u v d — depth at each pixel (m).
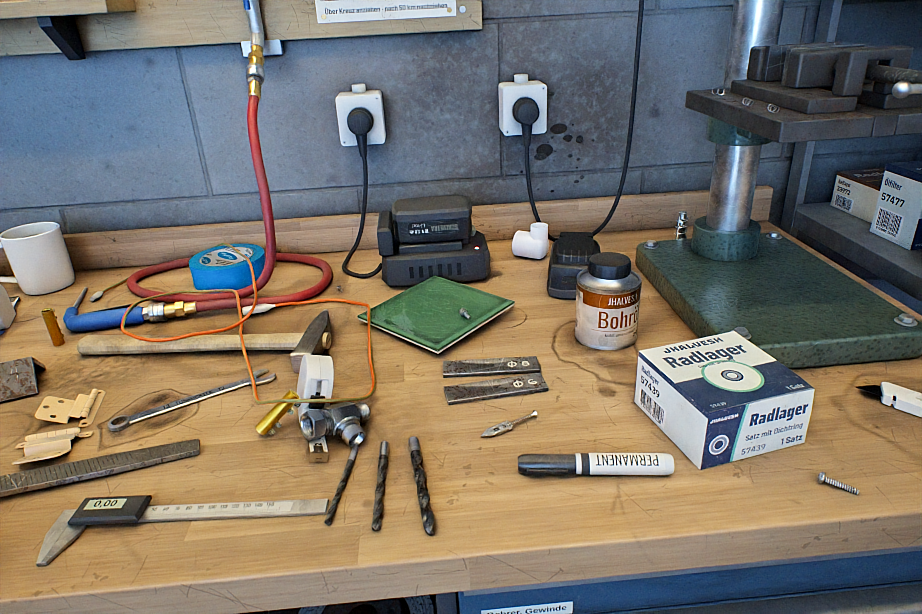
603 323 0.735
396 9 0.952
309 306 0.898
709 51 1.031
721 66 1.043
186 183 1.058
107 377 0.748
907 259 0.896
